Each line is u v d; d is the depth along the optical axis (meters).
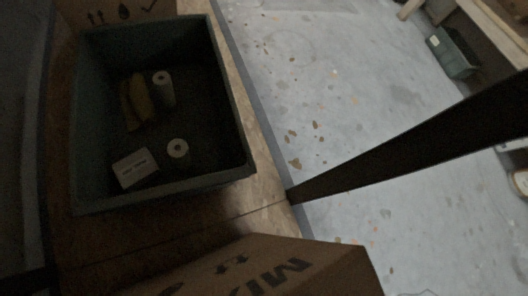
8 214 0.320
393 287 0.659
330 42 1.021
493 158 1.090
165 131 0.445
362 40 1.104
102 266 0.337
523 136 0.093
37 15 0.523
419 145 0.162
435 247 0.755
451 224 0.816
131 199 0.258
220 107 0.428
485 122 0.109
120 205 0.253
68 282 0.311
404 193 0.805
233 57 0.587
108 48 0.379
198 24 0.408
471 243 0.811
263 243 0.260
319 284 0.104
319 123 0.821
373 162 0.217
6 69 0.383
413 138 0.166
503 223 0.915
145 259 0.361
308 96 0.856
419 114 1.004
